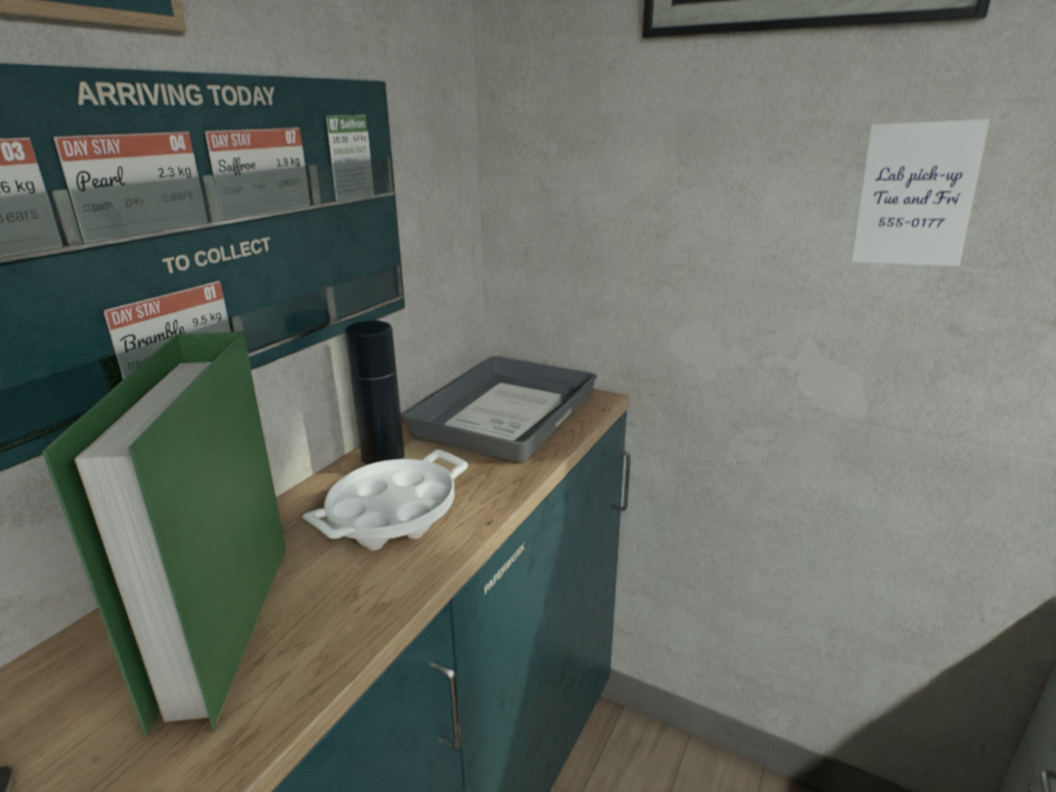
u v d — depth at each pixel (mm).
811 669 1388
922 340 1056
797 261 1104
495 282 1418
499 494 1011
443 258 1285
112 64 690
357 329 978
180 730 630
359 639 736
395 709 771
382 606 785
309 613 775
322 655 715
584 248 1286
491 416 1252
